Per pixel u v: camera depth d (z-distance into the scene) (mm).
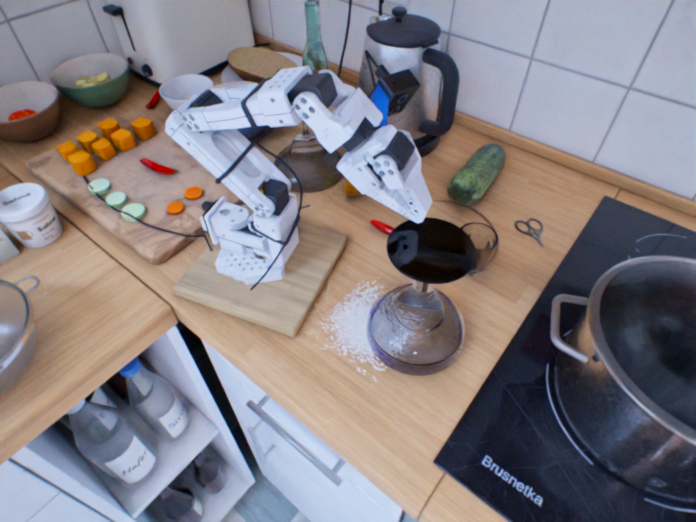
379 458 467
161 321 591
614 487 446
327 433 485
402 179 412
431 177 769
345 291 609
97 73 943
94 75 942
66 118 887
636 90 664
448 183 710
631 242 664
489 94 812
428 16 799
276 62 949
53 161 767
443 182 761
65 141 836
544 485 447
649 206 721
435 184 757
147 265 639
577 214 709
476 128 855
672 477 405
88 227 689
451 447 471
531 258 649
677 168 691
